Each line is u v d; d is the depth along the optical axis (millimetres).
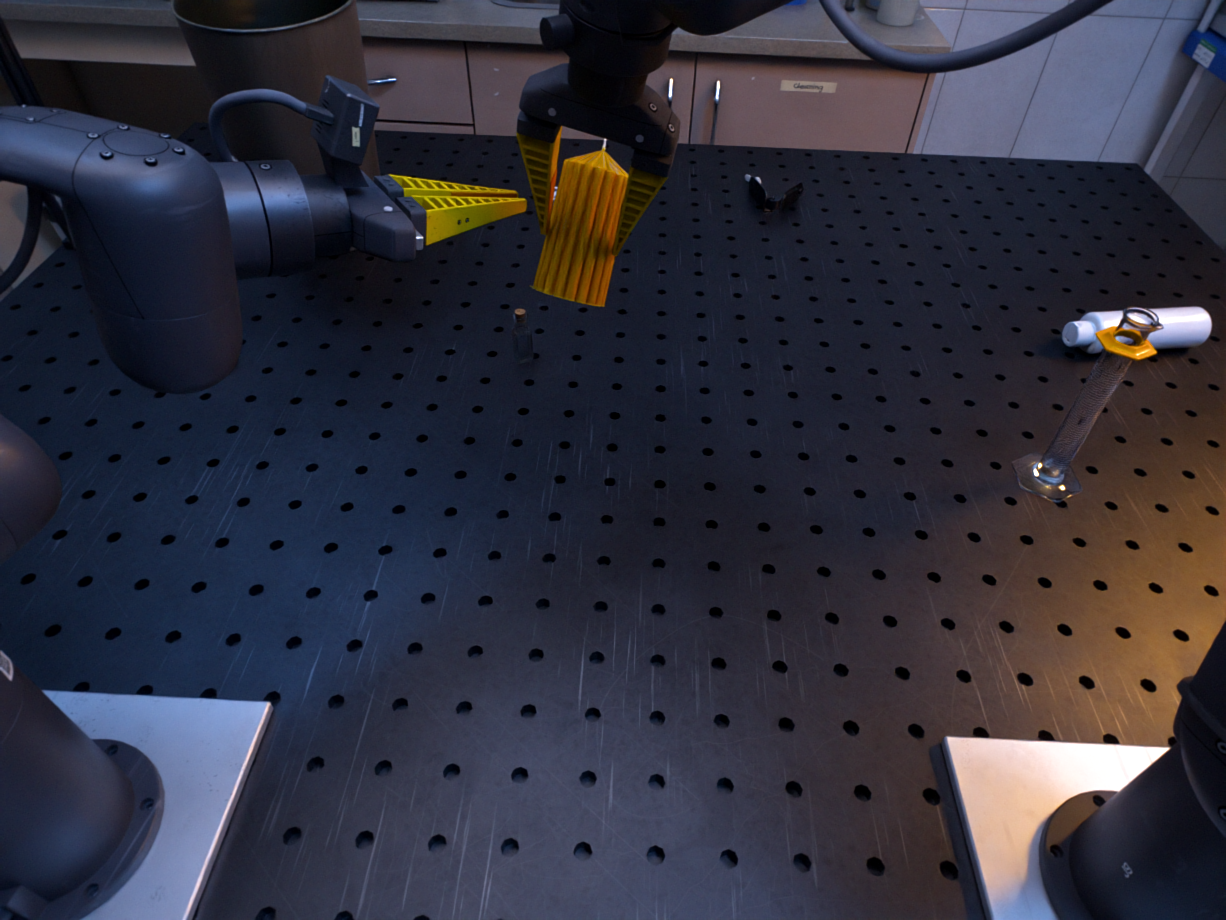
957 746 581
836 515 755
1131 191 1274
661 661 647
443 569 697
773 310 1002
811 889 519
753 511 756
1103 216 1209
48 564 689
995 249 1128
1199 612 686
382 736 586
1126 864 456
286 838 540
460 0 1557
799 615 673
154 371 440
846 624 667
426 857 527
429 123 1627
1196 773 319
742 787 566
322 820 542
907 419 858
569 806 553
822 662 641
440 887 514
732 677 629
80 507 737
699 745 588
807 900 514
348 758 573
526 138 593
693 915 506
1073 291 1053
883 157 1341
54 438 801
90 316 953
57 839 458
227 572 688
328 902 506
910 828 549
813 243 1126
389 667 627
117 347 432
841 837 543
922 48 1440
